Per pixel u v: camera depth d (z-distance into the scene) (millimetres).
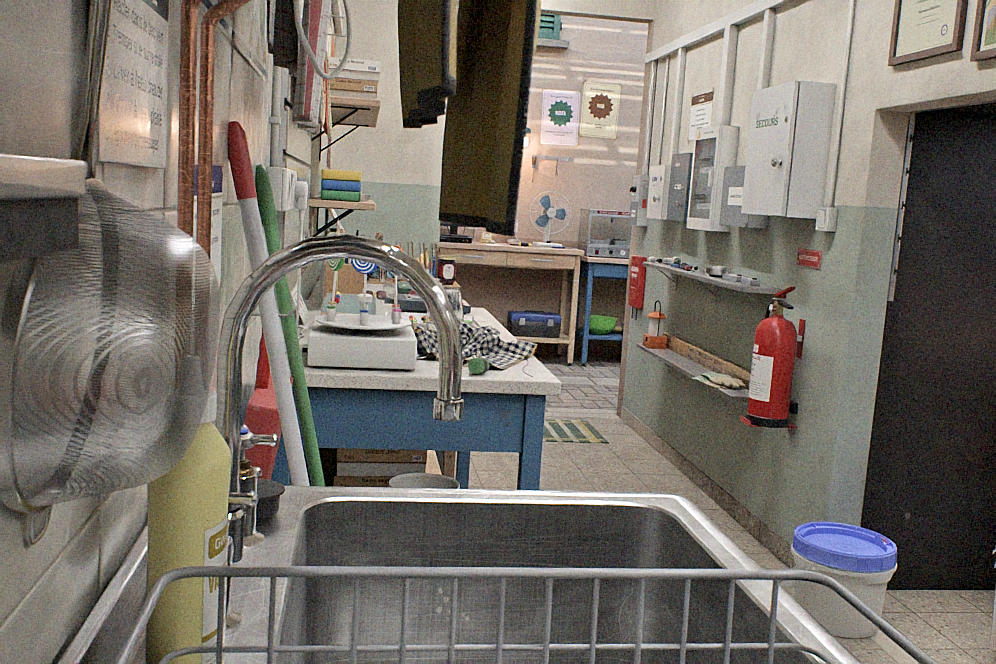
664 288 4983
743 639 890
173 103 860
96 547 663
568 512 1127
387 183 5291
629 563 1141
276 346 1260
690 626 1021
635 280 5366
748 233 3934
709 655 964
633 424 5401
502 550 1120
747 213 3577
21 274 430
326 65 2595
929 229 3113
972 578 3322
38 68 505
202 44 903
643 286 5318
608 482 4349
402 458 3202
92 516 655
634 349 5471
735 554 983
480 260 7182
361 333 1901
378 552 1100
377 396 1854
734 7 4194
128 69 659
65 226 396
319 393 1838
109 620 633
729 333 4089
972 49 2495
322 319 1911
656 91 5267
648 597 1131
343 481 3183
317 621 1079
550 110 7563
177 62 870
